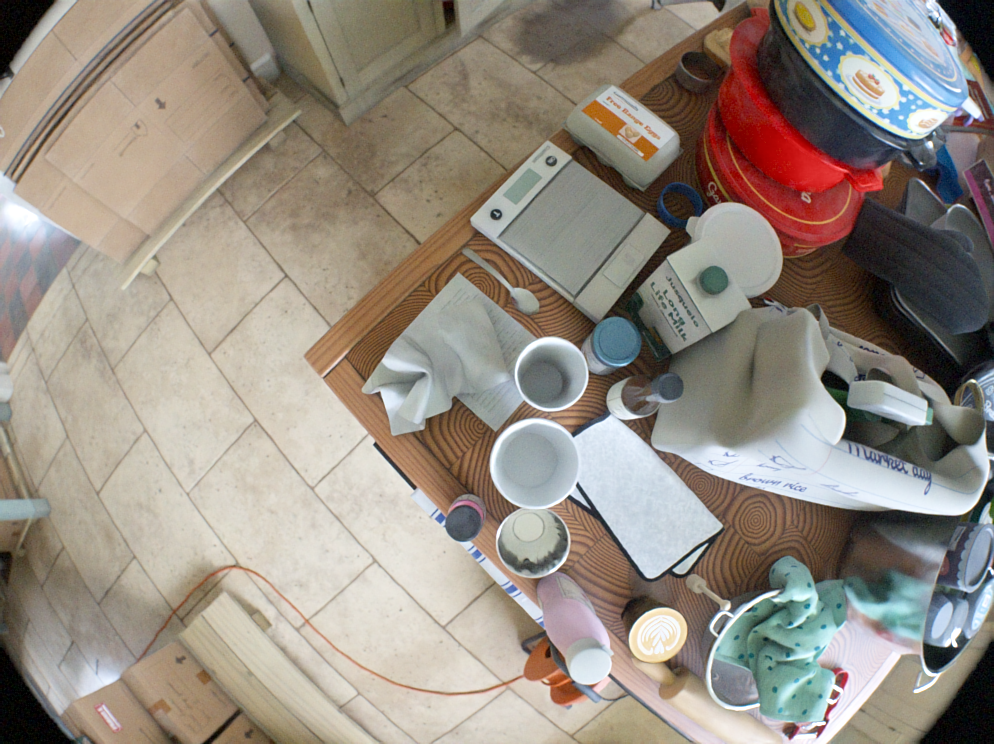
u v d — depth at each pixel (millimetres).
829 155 448
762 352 408
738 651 555
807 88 394
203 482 1485
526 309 634
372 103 1670
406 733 1346
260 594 1425
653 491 595
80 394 1537
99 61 950
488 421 616
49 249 1650
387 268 1591
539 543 569
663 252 649
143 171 1312
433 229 1610
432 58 1690
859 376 502
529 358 575
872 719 981
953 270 468
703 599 575
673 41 1747
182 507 1471
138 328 1575
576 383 547
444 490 604
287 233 1618
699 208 639
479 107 1688
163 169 1376
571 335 632
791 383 339
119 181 1254
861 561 521
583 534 593
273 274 1595
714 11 1788
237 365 1547
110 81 963
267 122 1597
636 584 581
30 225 1680
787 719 445
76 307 1596
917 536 428
